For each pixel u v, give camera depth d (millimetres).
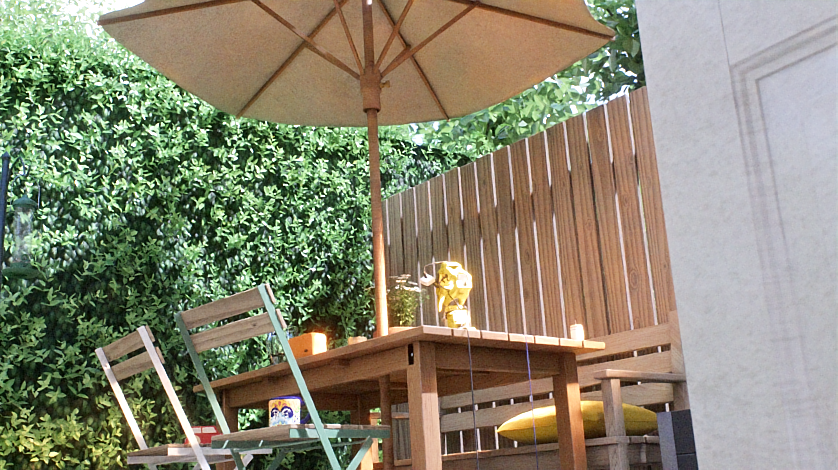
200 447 2860
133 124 4118
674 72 1117
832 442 915
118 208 4069
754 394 978
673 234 1090
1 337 3589
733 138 1036
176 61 3699
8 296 3665
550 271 3887
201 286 4275
